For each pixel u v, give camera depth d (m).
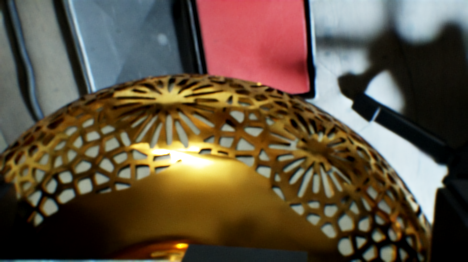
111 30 0.525
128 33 0.527
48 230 0.166
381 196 0.168
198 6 0.506
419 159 0.614
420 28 0.542
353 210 0.166
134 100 0.172
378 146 0.603
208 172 0.163
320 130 0.175
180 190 0.163
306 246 0.162
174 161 0.164
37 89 0.554
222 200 0.162
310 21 0.515
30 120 0.569
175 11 0.519
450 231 0.153
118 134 0.167
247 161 0.165
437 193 0.162
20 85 0.551
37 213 0.169
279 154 0.165
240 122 0.169
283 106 0.175
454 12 0.536
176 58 0.541
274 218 0.162
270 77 0.542
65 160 0.168
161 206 0.163
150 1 0.514
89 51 0.534
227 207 0.162
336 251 0.163
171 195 0.163
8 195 0.157
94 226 0.164
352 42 0.546
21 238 0.169
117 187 0.166
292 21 0.516
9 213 0.158
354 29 0.539
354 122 0.588
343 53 0.551
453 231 0.151
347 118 0.585
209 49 0.525
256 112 0.170
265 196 0.162
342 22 0.536
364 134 0.596
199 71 0.533
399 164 0.616
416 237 0.170
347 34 0.542
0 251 0.152
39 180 0.170
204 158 0.164
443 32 0.545
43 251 0.166
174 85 0.175
